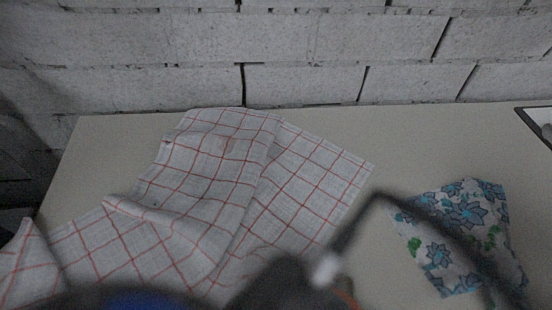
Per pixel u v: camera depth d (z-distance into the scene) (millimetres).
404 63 649
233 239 446
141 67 583
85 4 485
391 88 698
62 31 513
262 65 614
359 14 556
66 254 417
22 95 595
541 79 731
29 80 573
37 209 879
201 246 413
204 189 496
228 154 534
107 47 542
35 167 647
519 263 454
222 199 470
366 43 601
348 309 132
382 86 691
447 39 617
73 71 569
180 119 594
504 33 622
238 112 615
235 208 456
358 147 578
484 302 415
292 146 568
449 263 442
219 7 515
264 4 521
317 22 557
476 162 574
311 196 502
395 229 476
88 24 508
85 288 99
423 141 599
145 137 560
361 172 540
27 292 380
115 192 484
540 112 673
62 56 545
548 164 583
